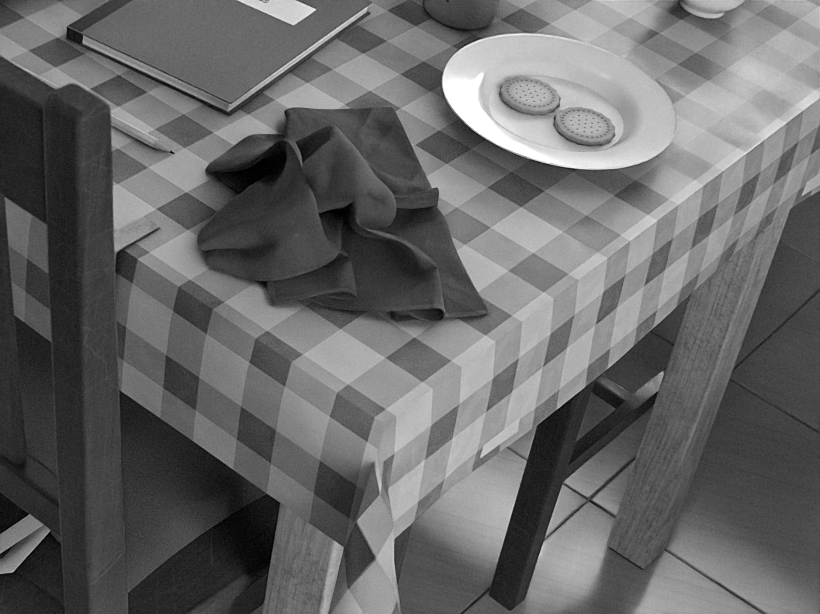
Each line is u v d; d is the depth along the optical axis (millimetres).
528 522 2000
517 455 2283
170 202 1323
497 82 1501
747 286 1890
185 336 1265
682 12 1657
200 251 1286
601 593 2127
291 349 1223
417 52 1531
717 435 2369
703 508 2262
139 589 1437
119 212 1306
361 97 1466
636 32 1615
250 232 1266
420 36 1551
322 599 1397
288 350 1222
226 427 1281
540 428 1927
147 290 1273
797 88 1588
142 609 1422
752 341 2530
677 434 2033
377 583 1200
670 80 1562
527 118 1471
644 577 2158
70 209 1042
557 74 1525
